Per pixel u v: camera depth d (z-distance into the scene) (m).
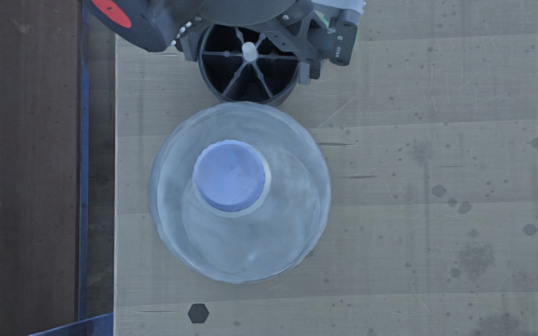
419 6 0.714
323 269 0.698
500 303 0.695
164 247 0.699
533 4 0.713
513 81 0.709
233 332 0.694
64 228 0.881
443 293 0.696
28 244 0.880
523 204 0.701
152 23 0.411
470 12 0.713
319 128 0.706
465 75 0.709
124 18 0.427
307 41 0.582
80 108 0.903
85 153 0.919
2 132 0.889
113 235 1.300
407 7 0.714
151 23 0.411
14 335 0.873
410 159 0.704
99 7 0.437
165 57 0.711
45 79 0.893
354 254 0.698
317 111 0.707
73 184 0.884
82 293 0.902
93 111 1.314
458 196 0.702
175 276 0.698
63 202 0.883
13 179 0.885
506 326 0.694
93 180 1.306
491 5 0.713
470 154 0.704
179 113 0.708
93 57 1.321
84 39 0.921
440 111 0.707
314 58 0.593
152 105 0.708
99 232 1.300
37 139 0.888
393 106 0.707
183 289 0.697
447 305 0.695
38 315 0.874
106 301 1.293
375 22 0.713
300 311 0.695
